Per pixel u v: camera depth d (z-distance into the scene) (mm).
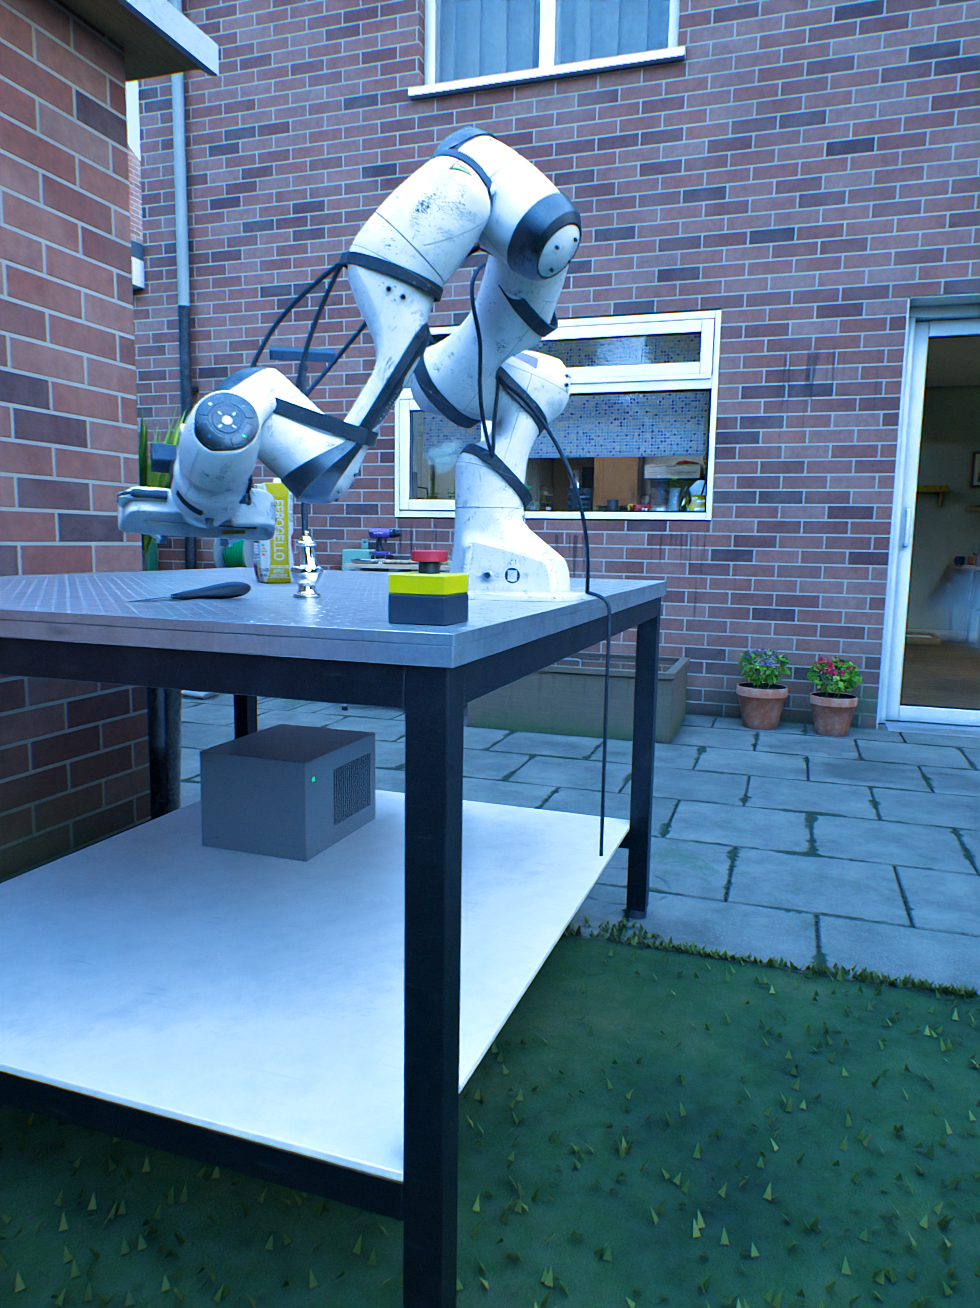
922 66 4149
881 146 4240
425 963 943
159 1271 1141
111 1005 1322
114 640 1016
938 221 4203
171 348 5587
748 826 2962
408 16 4871
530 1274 1146
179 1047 1217
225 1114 1078
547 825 2189
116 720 2324
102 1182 1295
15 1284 1117
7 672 1089
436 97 4876
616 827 2183
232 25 5200
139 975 1413
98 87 2143
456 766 933
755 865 2604
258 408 1016
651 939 2110
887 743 4239
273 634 944
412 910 941
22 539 2008
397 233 1002
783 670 4512
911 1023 1764
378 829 2138
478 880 1830
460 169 1000
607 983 1902
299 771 1894
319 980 1407
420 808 923
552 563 1371
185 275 5414
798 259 4410
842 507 4483
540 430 1412
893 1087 1554
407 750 920
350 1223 1226
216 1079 1147
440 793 913
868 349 4361
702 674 4800
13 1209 1241
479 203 1015
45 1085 1151
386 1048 1223
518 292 1216
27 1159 1340
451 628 929
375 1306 1094
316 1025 1278
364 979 1413
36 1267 1144
